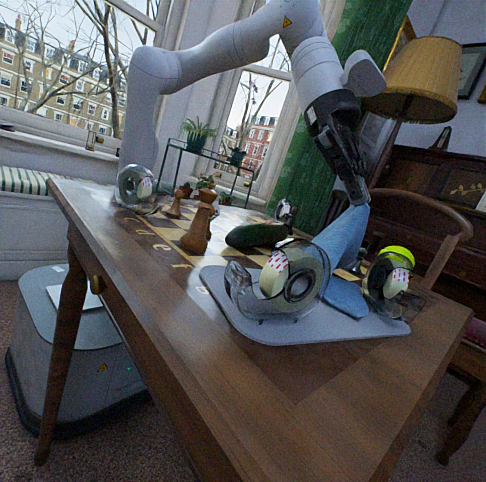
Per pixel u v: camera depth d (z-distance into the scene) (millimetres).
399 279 312
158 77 546
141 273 249
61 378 585
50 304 761
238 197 1921
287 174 1501
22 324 765
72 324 548
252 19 443
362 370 208
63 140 1653
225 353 179
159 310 203
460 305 505
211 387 149
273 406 150
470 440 1171
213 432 131
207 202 337
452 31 2007
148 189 426
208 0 1812
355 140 374
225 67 511
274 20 414
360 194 347
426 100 1522
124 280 229
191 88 1972
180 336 182
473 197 1596
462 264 1410
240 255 388
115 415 795
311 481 117
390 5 1465
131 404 837
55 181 473
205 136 1440
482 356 933
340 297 325
